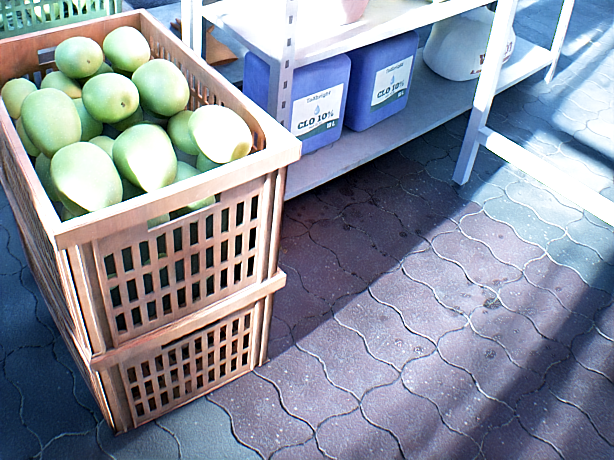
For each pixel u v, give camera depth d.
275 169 0.805
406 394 0.966
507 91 2.059
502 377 0.985
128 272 0.714
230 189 0.765
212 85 0.956
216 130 0.800
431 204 1.499
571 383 0.955
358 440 0.875
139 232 0.696
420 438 0.873
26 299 1.126
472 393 0.957
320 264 1.298
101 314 0.713
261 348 0.992
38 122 0.794
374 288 1.230
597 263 1.261
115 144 0.776
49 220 0.624
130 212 0.658
